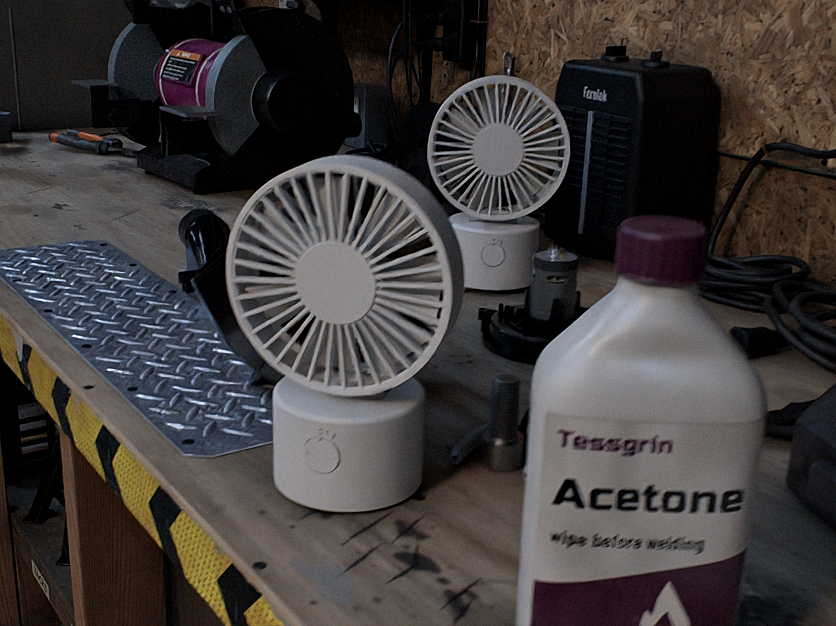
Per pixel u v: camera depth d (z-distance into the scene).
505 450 0.736
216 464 0.738
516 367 0.935
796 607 0.596
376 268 0.640
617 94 1.203
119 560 1.083
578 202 1.281
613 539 0.480
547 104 1.088
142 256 1.233
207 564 0.666
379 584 0.603
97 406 0.825
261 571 0.612
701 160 1.248
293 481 0.682
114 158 1.804
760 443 0.472
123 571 1.089
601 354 0.462
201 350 0.942
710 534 0.479
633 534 0.479
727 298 1.124
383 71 1.862
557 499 0.478
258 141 1.478
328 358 0.669
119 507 1.065
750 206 1.259
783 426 0.791
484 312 1.013
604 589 0.489
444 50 1.621
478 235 1.114
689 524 0.477
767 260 1.159
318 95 1.517
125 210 1.448
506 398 0.731
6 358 1.049
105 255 1.226
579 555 0.484
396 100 1.843
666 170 1.221
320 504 0.676
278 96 1.447
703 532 0.479
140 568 1.100
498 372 0.922
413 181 0.645
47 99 2.054
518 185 1.127
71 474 1.030
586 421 0.463
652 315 0.457
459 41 1.616
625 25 1.363
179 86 1.585
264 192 0.647
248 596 0.617
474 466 0.749
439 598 0.592
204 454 0.749
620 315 0.462
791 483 0.704
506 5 1.548
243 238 0.680
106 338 0.964
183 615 1.113
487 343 0.974
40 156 1.799
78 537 1.050
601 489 0.473
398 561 0.627
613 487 0.472
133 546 1.088
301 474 0.676
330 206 0.637
